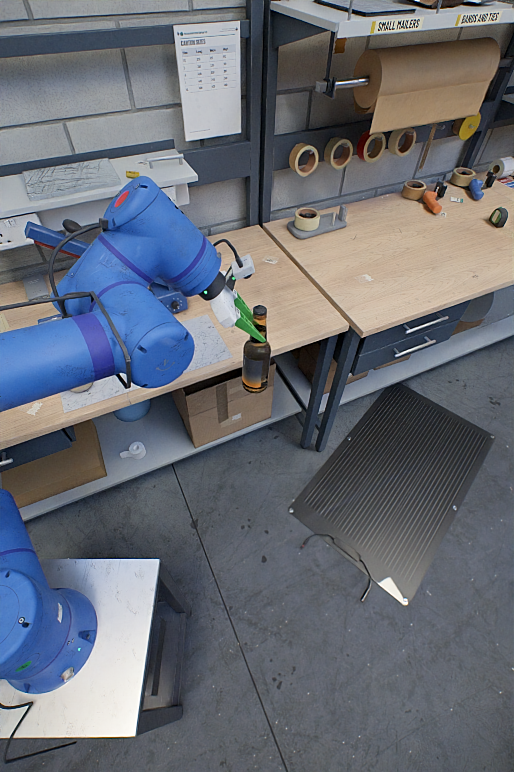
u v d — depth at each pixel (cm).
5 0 98.0
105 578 95.6
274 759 128.1
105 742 130.2
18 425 103.0
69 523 175.9
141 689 82.3
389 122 131.6
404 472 193.5
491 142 203.9
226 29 116.3
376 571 164.5
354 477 191.5
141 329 47.3
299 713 135.5
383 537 173.4
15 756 127.8
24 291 138.3
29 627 65.5
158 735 131.4
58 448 117.7
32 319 129.1
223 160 143.2
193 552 168.7
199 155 138.3
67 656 79.8
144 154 129.5
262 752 129.1
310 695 138.6
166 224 55.2
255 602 156.9
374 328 128.8
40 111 116.4
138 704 80.6
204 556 167.7
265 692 139.0
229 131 137.4
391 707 136.8
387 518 178.8
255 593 158.9
